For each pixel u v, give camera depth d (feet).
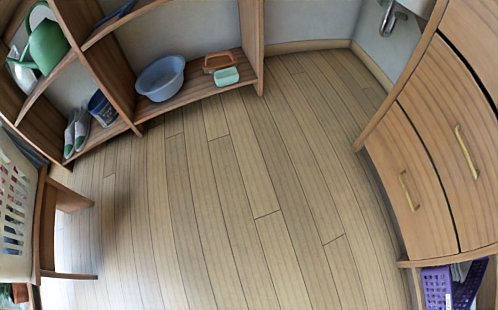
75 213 1.684
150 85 2.109
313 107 2.205
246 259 1.488
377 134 1.400
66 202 1.404
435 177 0.773
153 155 2.022
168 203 1.751
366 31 2.298
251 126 2.114
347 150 1.906
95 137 1.878
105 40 1.309
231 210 1.698
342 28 2.507
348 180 1.747
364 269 1.317
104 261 1.432
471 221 0.397
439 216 0.729
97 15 1.078
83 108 1.999
